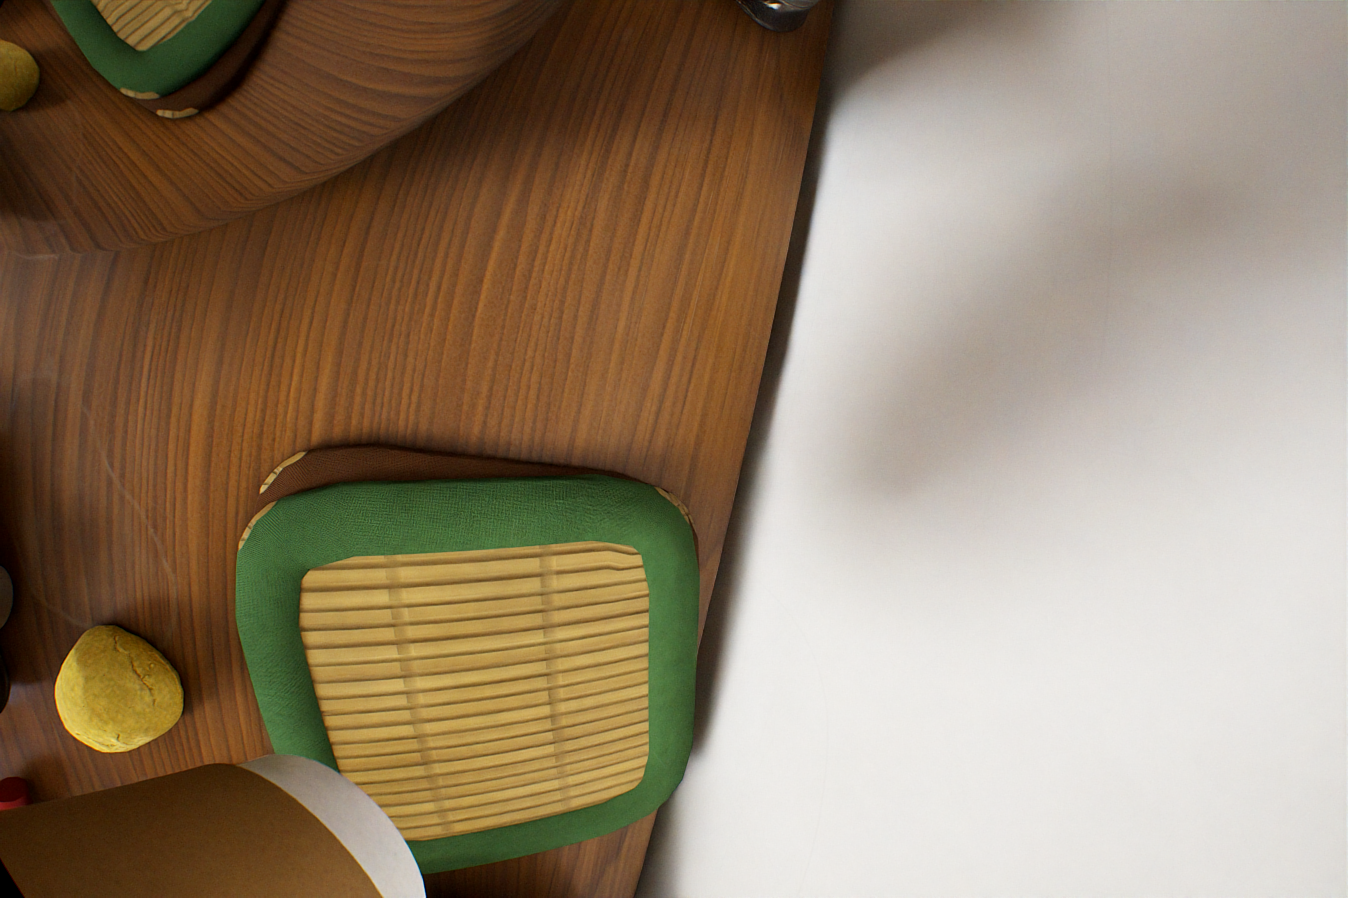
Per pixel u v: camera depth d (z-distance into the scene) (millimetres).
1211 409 69
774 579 179
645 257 157
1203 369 71
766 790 154
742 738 172
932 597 121
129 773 72
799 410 187
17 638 52
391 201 115
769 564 184
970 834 89
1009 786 86
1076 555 90
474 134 124
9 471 54
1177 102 73
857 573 146
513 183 132
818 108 214
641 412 163
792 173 185
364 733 113
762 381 212
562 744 148
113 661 67
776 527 185
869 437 154
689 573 167
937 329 138
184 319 87
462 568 128
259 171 60
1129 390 86
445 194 122
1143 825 58
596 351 152
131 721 65
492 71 93
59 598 64
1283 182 53
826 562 159
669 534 161
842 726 135
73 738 60
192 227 61
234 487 99
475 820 132
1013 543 105
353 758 111
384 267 116
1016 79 117
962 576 115
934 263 142
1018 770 86
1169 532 73
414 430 126
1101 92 92
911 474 137
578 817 153
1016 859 77
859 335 167
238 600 93
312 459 107
